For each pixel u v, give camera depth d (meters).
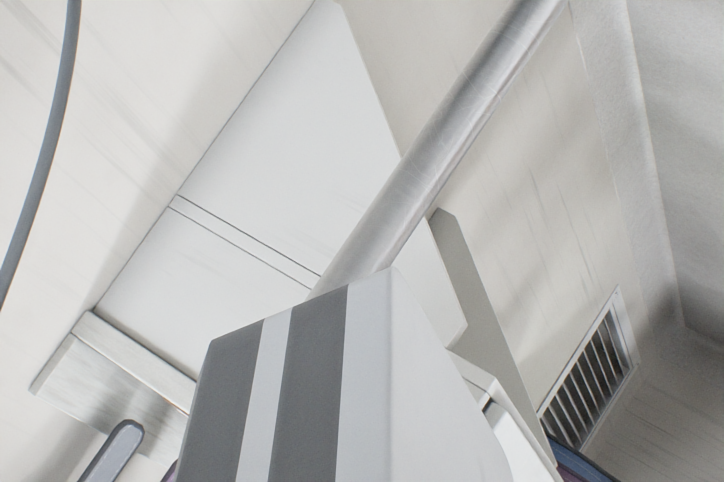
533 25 0.589
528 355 2.317
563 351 2.483
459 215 1.782
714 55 1.848
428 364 0.073
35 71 0.994
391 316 0.069
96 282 1.179
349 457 0.059
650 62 1.992
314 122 1.195
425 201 0.575
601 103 2.027
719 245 2.514
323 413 0.064
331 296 0.075
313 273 1.128
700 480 3.007
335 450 0.061
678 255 2.714
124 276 1.195
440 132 0.577
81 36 1.018
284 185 1.177
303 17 1.253
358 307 0.072
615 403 3.019
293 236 1.151
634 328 2.845
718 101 1.969
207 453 0.066
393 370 0.065
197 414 0.070
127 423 1.242
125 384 1.270
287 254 1.145
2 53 0.958
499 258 1.981
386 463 0.058
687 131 2.134
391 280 0.073
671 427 3.081
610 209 2.319
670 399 3.110
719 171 2.200
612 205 2.318
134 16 1.057
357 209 1.140
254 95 1.233
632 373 3.004
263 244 1.159
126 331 1.168
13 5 0.945
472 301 1.634
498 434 1.041
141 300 1.177
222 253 1.169
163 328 1.156
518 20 0.588
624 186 2.315
